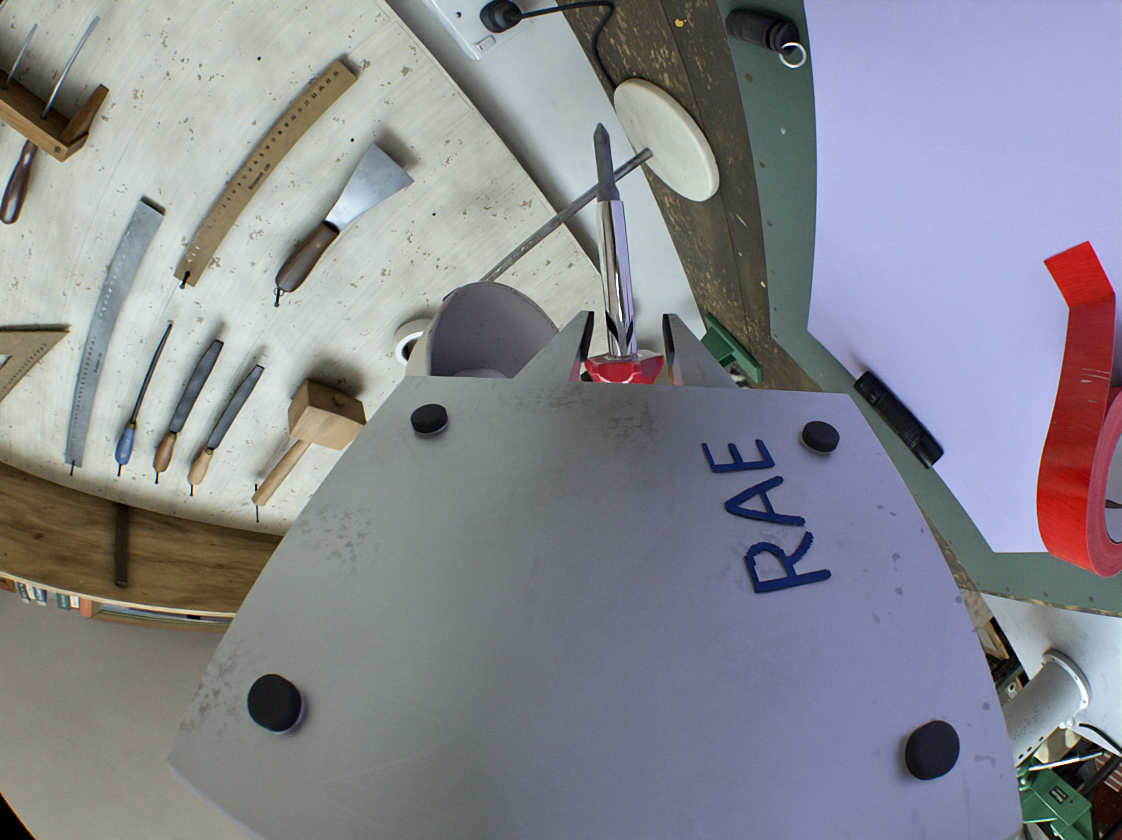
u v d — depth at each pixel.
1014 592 0.260
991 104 0.086
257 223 0.337
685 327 0.144
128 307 0.284
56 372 0.237
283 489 0.658
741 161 0.327
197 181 0.261
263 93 0.244
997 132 0.093
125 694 0.457
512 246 0.554
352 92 0.297
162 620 0.695
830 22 0.127
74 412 0.280
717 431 0.061
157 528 0.491
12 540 0.169
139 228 0.240
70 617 0.423
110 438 0.352
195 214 0.282
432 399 0.069
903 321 0.265
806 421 0.062
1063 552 0.092
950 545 0.389
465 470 0.055
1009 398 0.185
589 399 0.068
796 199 0.292
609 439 0.060
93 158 0.155
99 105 0.124
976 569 0.338
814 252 0.325
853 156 0.196
